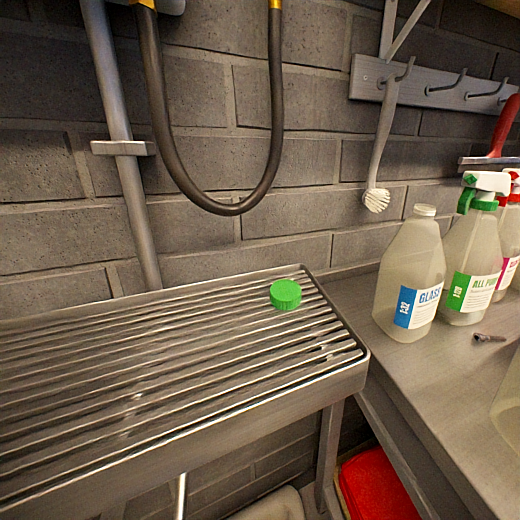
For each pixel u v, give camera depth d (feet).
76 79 0.773
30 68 0.726
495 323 1.167
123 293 1.054
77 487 0.404
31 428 0.488
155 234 1.017
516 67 1.561
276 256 1.301
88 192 0.887
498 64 1.488
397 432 1.026
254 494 2.005
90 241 0.931
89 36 0.662
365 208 1.444
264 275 1.103
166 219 1.015
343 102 1.162
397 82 1.070
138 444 0.460
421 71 1.233
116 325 0.769
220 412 0.518
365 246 1.551
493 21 1.366
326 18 1.009
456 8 1.242
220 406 0.528
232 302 0.885
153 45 0.627
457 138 1.575
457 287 1.087
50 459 0.440
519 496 0.582
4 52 0.696
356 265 1.591
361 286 1.473
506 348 1.019
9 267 0.858
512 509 0.561
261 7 0.905
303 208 1.270
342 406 1.657
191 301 0.891
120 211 0.938
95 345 0.687
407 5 1.129
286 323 0.787
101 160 0.864
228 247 1.182
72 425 0.489
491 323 1.167
